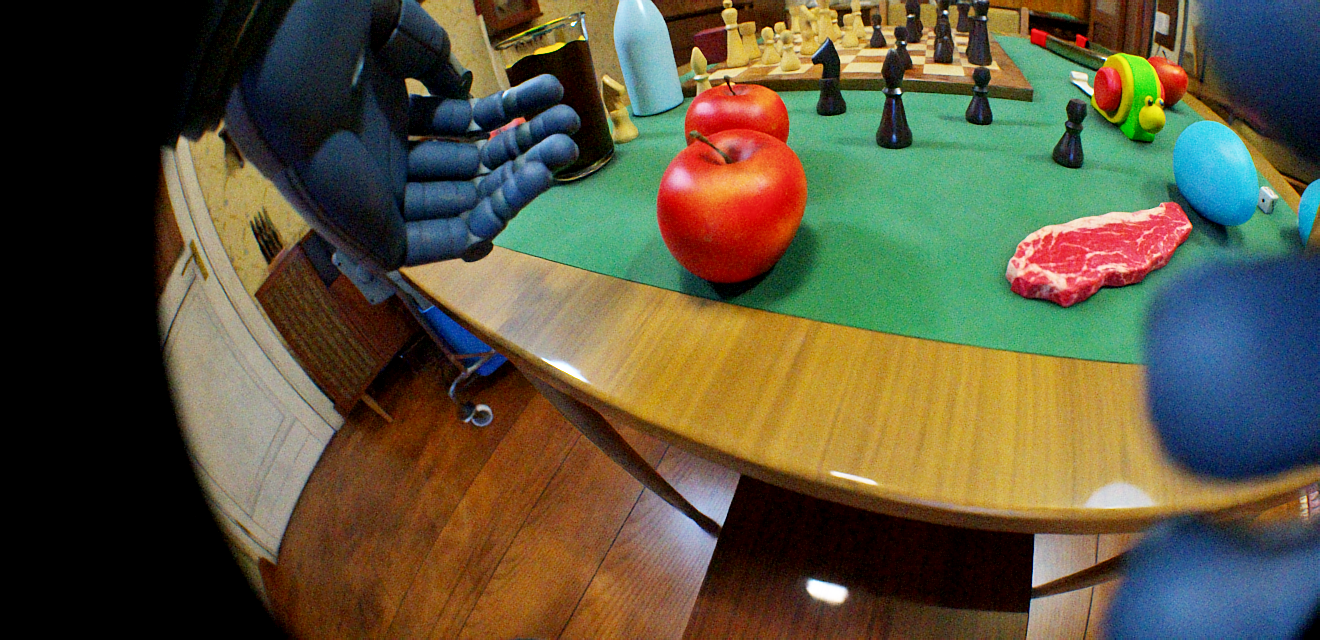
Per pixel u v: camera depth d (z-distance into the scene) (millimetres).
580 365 146
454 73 113
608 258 203
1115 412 98
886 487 99
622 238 216
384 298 633
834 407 123
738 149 162
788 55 410
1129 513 71
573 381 141
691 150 157
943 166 236
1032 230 177
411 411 916
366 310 788
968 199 205
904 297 156
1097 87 270
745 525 332
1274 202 143
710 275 157
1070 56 459
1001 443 102
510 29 1525
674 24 2187
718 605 265
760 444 115
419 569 477
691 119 223
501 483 753
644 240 212
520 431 890
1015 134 265
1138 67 226
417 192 97
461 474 756
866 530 315
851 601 260
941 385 123
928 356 133
